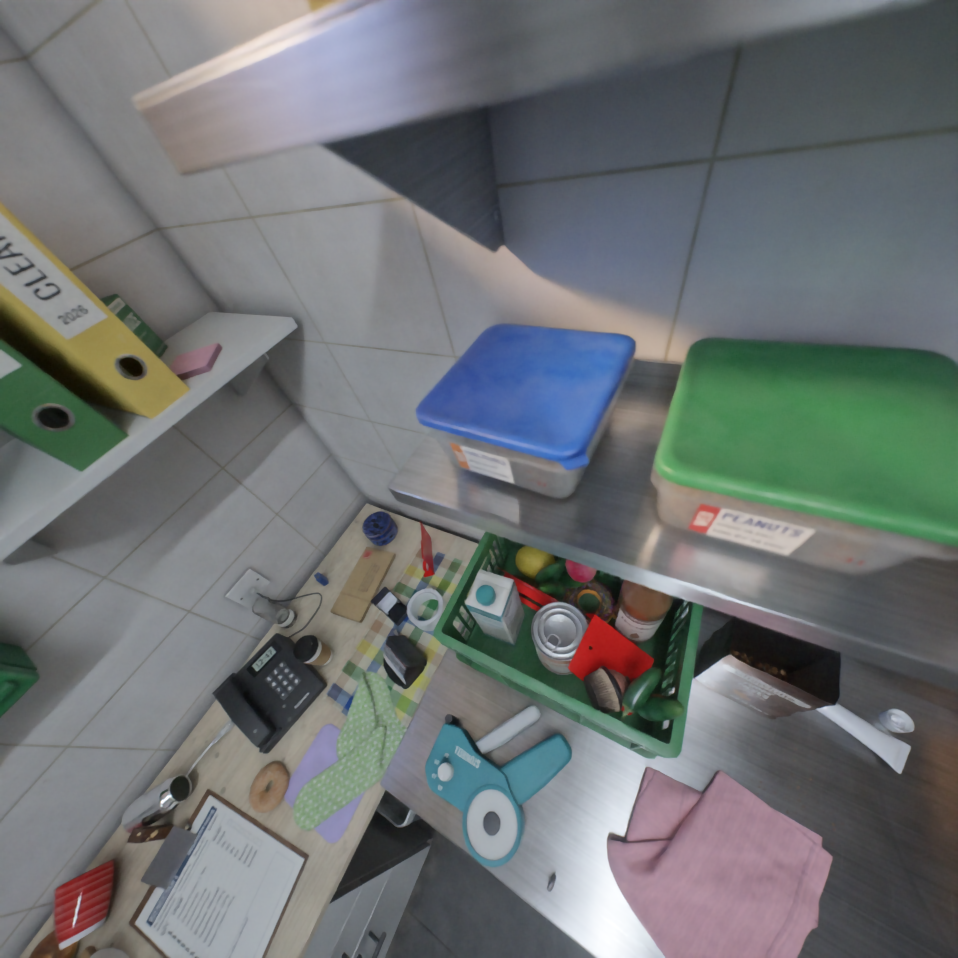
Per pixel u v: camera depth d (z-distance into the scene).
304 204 0.466
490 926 1.115
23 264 0.379
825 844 0.502
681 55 0.094
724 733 0.595
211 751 0.884
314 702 0.905
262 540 0.981
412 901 1.183
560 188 0.330
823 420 0.257
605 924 0.499
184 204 0.565
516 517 0.364
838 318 0.311
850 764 0.544
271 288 0.627
